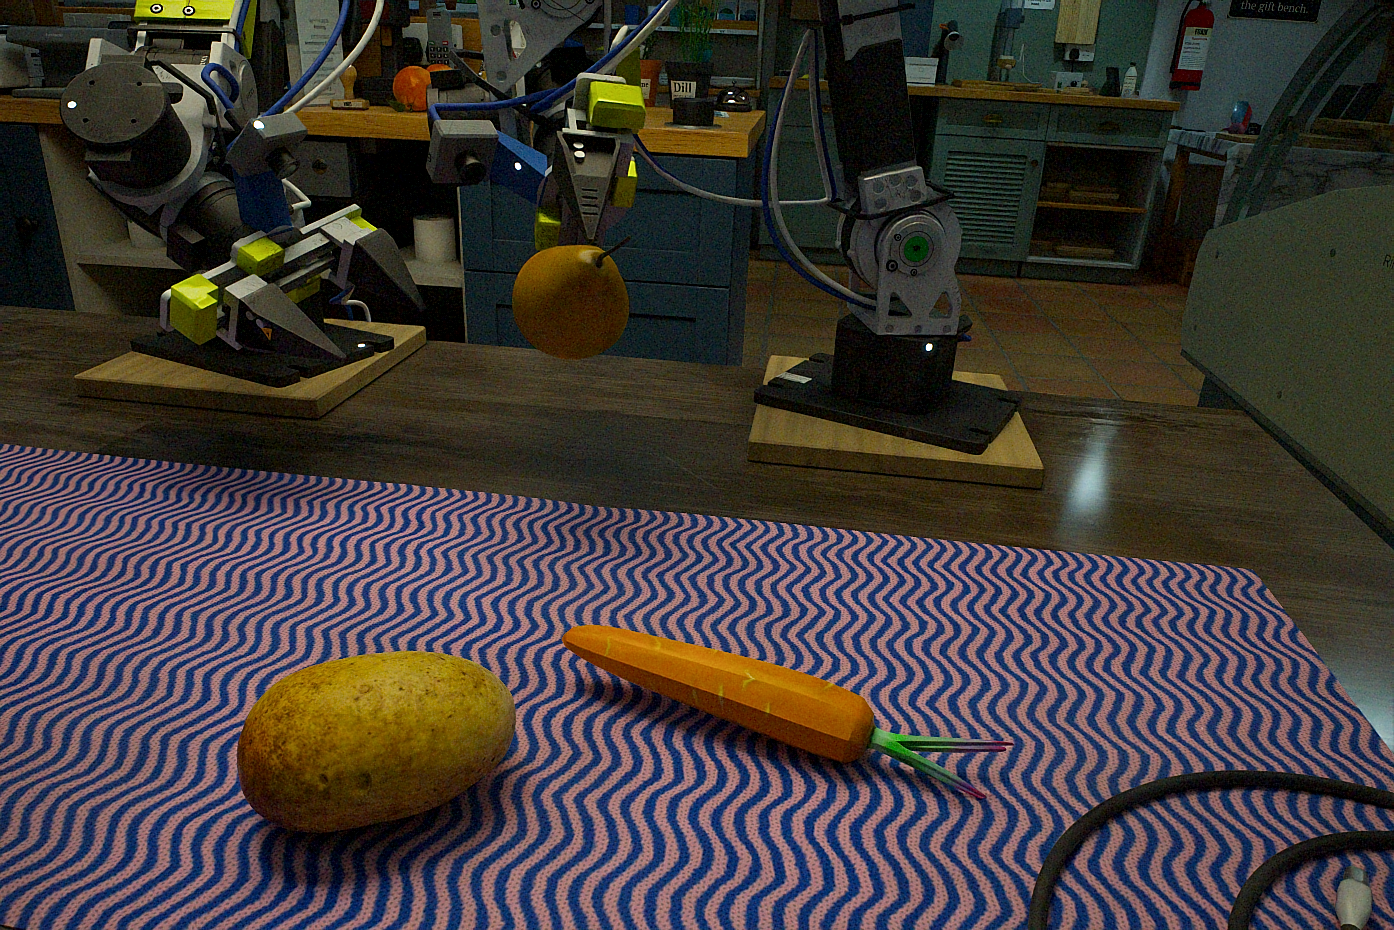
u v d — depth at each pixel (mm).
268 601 481
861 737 377
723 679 393
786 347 3545
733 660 399
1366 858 352
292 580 500
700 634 472
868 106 623
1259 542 592
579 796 366
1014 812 368
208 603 476
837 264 4977
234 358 751
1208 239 2229
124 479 601
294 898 316
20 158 1682
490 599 492
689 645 408
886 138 633
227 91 607
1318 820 369
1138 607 513
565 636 422
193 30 622
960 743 372
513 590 501
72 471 608
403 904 316
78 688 410
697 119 1572
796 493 629
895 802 371
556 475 638
